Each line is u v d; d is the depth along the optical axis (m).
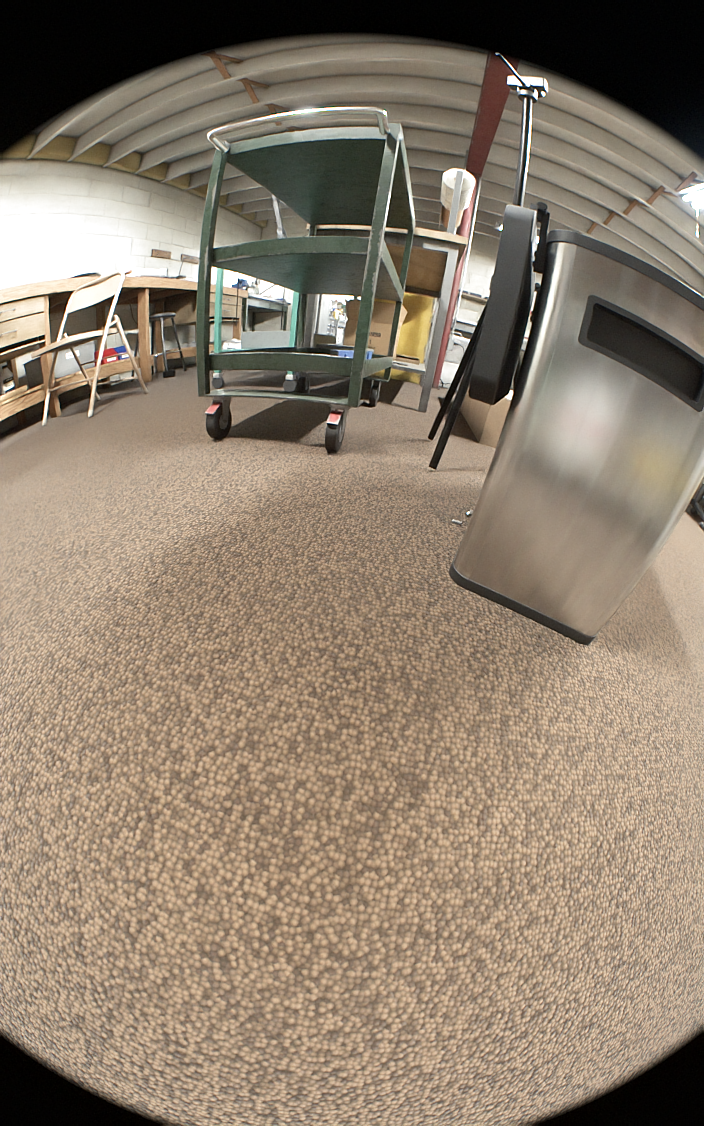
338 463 0.692
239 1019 0.072
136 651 0.291
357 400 0.637
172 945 0.110
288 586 0.389
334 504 0.548
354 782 0.234
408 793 0.230
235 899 0.152
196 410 1.027
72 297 0.777
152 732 0.235
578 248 0.119
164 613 0.333
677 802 0.194
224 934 0.128
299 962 0.121
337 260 0.467
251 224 2.346
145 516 0.470
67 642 0.279
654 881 0.133
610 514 0.268
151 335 1.954
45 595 0.319
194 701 0.266
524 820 0.211
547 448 0.269
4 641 0.253
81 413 1.170
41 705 0.219
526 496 0.312
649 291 0.107
